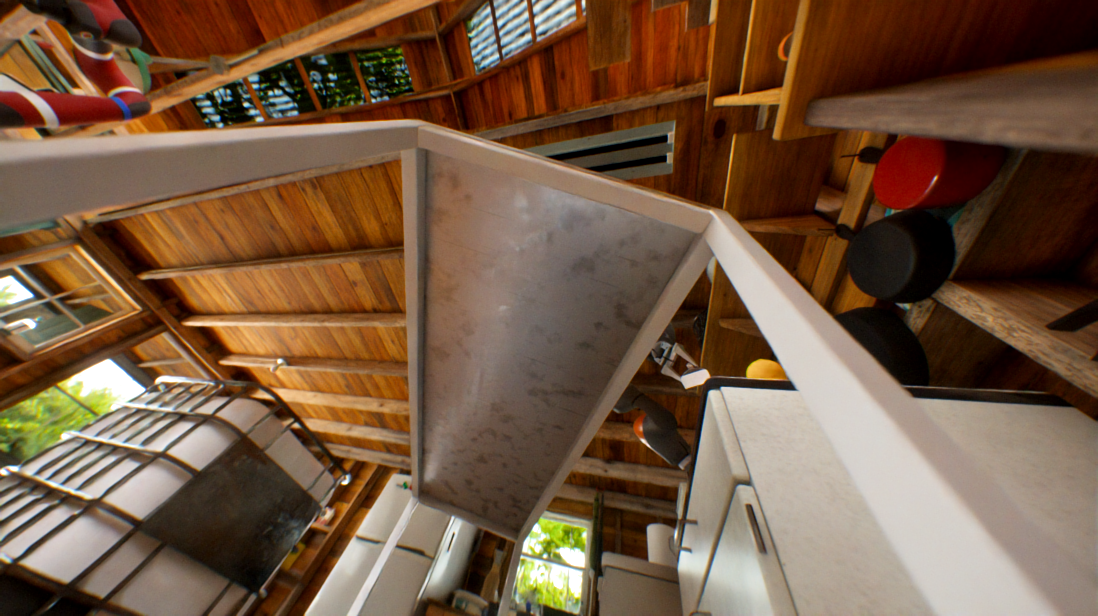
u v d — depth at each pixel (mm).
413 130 365
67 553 1120
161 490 1332
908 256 591
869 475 116
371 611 2230
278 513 1715
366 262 2468
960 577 86
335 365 3250
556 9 2574
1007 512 93
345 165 1862
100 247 2988
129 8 2935
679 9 1886
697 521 640
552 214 411
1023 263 524
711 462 521
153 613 1288
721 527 481
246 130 217
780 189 949
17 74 2696
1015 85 159
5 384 2621
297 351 3494
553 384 594
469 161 377
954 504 92
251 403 1703
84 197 146
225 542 1492
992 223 506
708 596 558
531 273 470
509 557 3056
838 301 1082
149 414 1731
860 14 265
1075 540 301
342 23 1458
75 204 144
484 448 796
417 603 2276
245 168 207
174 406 1790
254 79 3469
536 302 498
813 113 294
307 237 2487
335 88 3761
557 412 638
